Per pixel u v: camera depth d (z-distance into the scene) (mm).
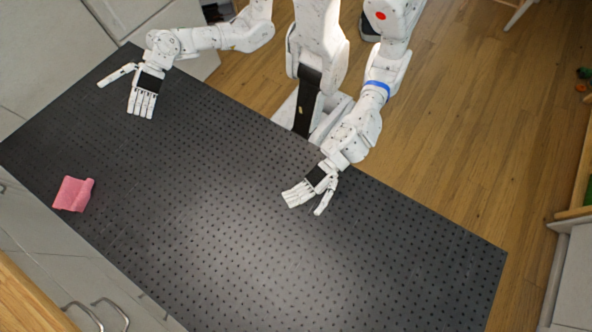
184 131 980
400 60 804
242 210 850
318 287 753
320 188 718
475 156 1814
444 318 715
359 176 893
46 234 1118
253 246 803
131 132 982
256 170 908
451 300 733
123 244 812
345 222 828
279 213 844
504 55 2198
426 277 758
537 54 2194
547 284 1475
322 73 964
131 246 809
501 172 1761
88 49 1328
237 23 941
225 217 842
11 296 684
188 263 786
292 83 2111
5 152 956
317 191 719
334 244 801
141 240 816
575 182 1623
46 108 1036
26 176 914
